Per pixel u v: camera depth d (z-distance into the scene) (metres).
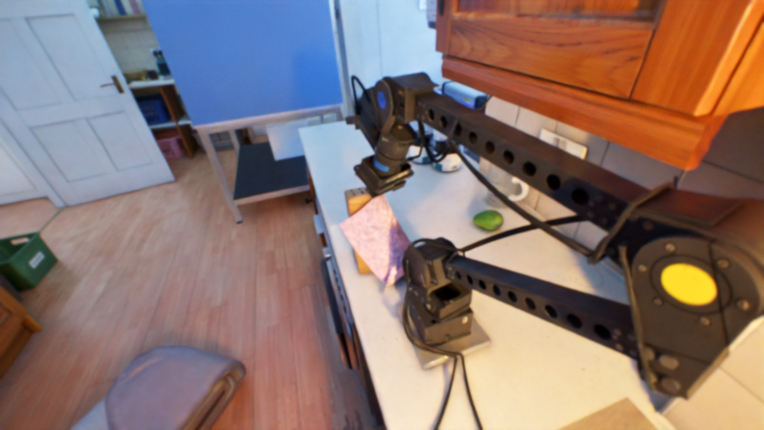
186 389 1.257
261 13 1.920
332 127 1.734
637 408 0.500
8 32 2.359
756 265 0.170
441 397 0.534
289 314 1.826
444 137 1.156
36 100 2.606
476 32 0.513
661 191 0.230
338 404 1.399
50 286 2.145
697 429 0.438
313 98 2.283
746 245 0.174
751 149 0.467
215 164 2.330
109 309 1.942
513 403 0.519
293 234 2.465
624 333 0.271
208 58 1.953
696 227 0.189
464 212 0.982
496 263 0.789
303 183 2.654
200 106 2.077
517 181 0.915
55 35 2.481
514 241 0.854
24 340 1.763
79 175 2.988
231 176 3.401
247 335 1.726
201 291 2.021
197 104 2.066
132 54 3.539
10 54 2.417
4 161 2.996
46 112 2.660
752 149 0.466
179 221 2.724
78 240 2.582
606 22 0.314
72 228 2.739
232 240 2.450
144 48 3.544
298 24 2.012
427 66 3.285
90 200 3.115
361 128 0.603
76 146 2.874
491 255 0.814
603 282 0.717
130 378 1.309
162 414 1.172
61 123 2.749
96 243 2.531
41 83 2.573
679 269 0.195
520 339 0.613
